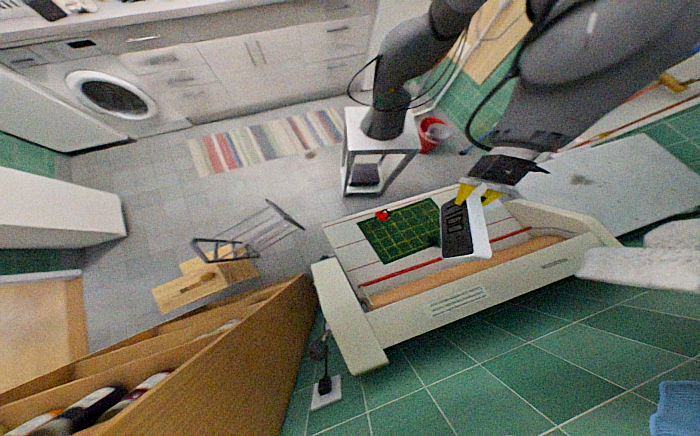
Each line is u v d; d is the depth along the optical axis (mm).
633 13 149
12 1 1016
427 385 401
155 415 220
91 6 991
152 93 1455
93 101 1370
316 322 976
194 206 1601
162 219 1558
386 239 671
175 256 1464
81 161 1718
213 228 1543
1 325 1289
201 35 1200
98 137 1620
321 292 494
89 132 1555
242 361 388
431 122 1697
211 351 331
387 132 847
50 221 1080
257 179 1699
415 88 2057
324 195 1663
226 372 339
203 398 280
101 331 1291
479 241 272
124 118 1542
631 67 172
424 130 1806
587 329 415
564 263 500
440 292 469
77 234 1235
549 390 318
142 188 1645
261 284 1412
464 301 463
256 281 1418
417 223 693
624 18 152
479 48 1349
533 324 481
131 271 1421
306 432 380
